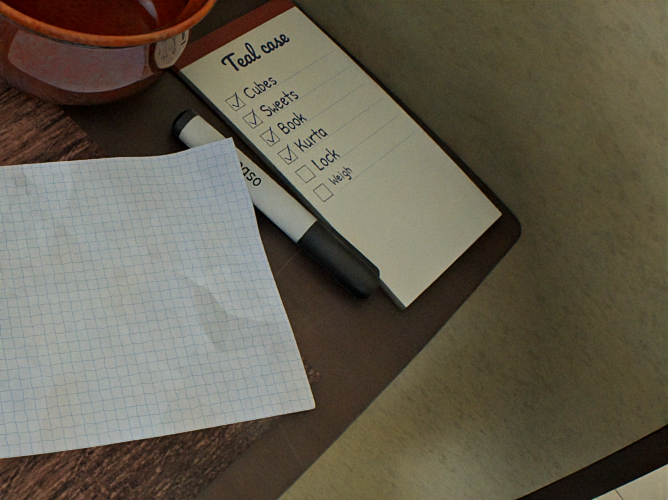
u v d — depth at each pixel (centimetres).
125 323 41.9
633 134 41.5
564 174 47.2
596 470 57.6
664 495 123.8
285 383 41.7
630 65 39.2
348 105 49.3
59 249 43.0
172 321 42.3
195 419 40.4
